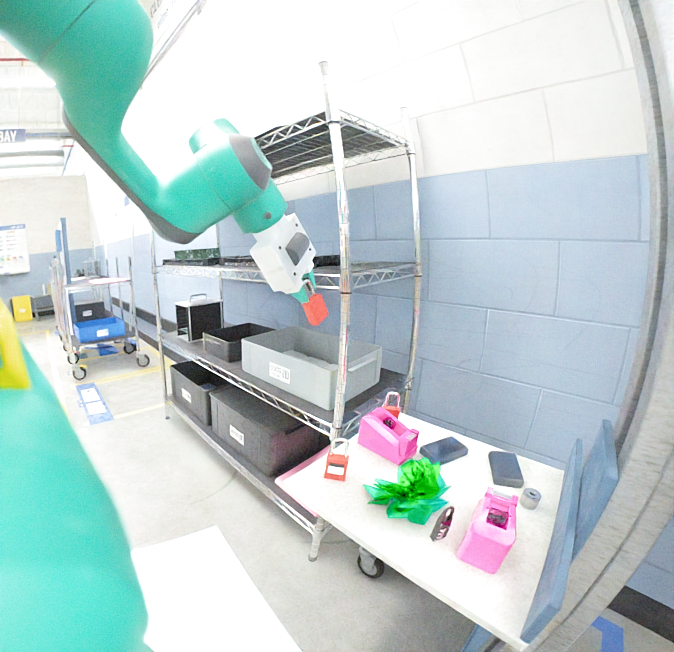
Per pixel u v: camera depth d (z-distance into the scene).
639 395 0.125
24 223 5.430
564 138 0.381
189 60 1.919
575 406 0.409
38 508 0.070
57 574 0.054
